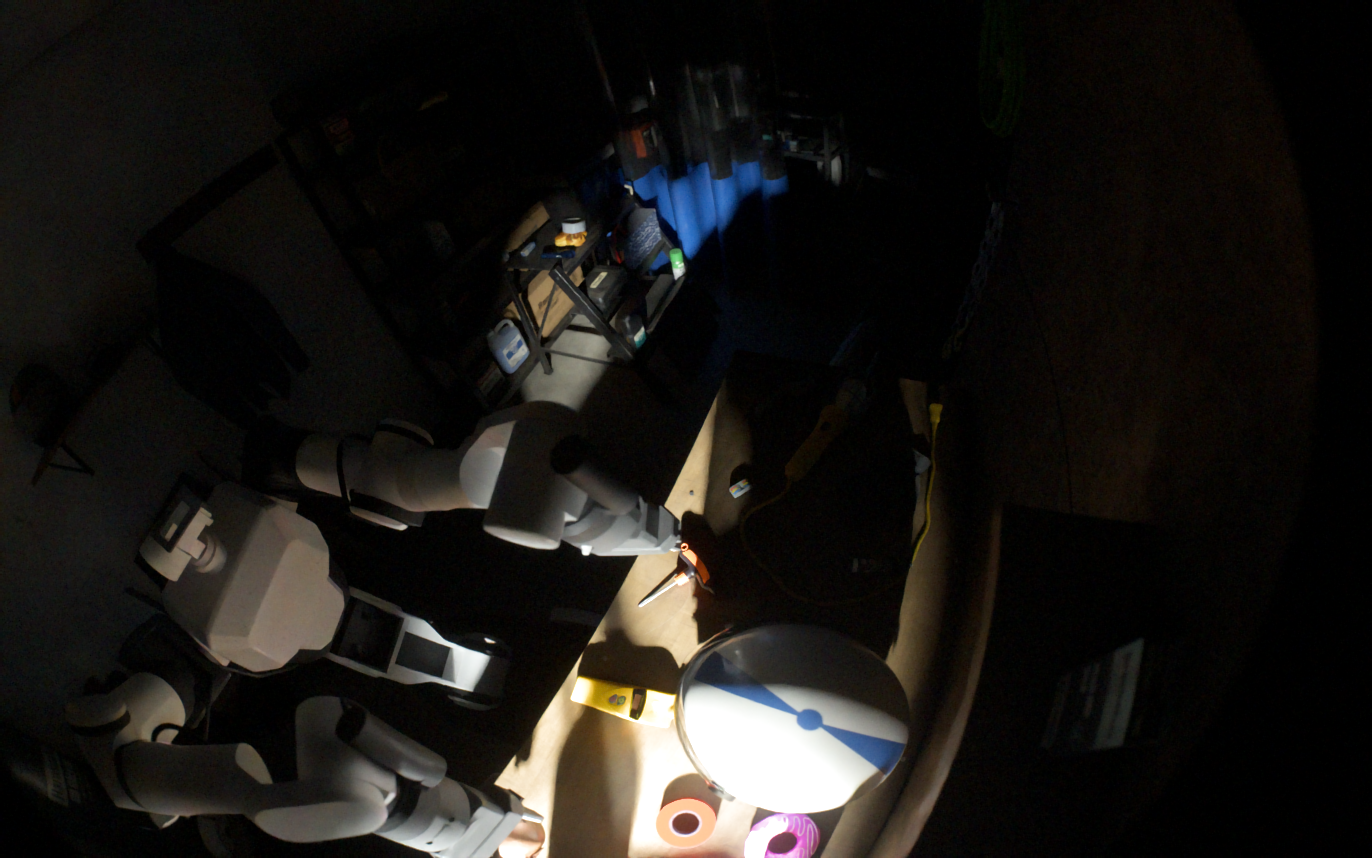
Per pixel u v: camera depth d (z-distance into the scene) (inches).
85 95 24.74
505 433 15.85
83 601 27.72
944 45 107.78
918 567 20.26
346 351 74.25
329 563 23.60
